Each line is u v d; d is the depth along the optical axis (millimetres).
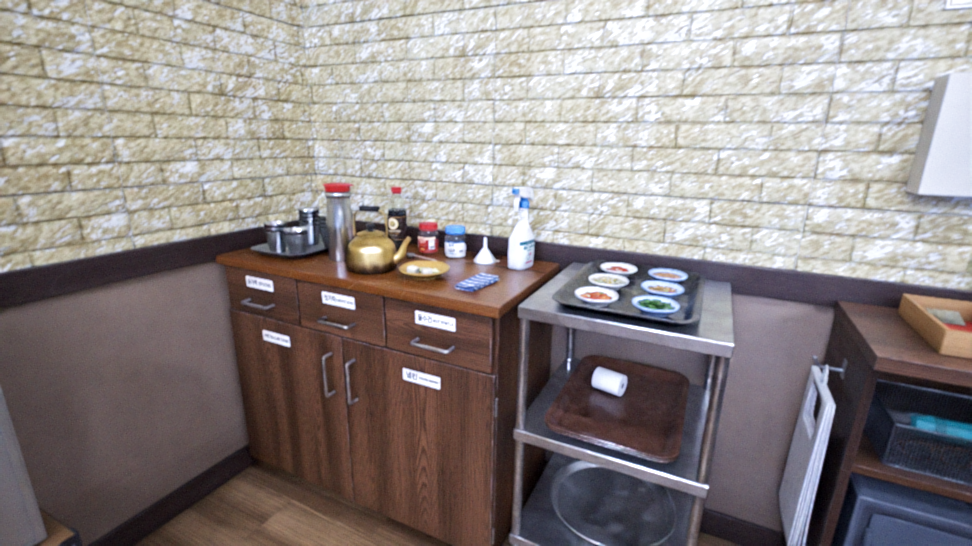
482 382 1168
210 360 1582
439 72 1537
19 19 1049
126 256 1291
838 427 1036
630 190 1362
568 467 1486
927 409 1103
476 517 1292
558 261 1494
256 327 1519
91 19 1166
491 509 1263
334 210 1410
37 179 1115
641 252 1391
